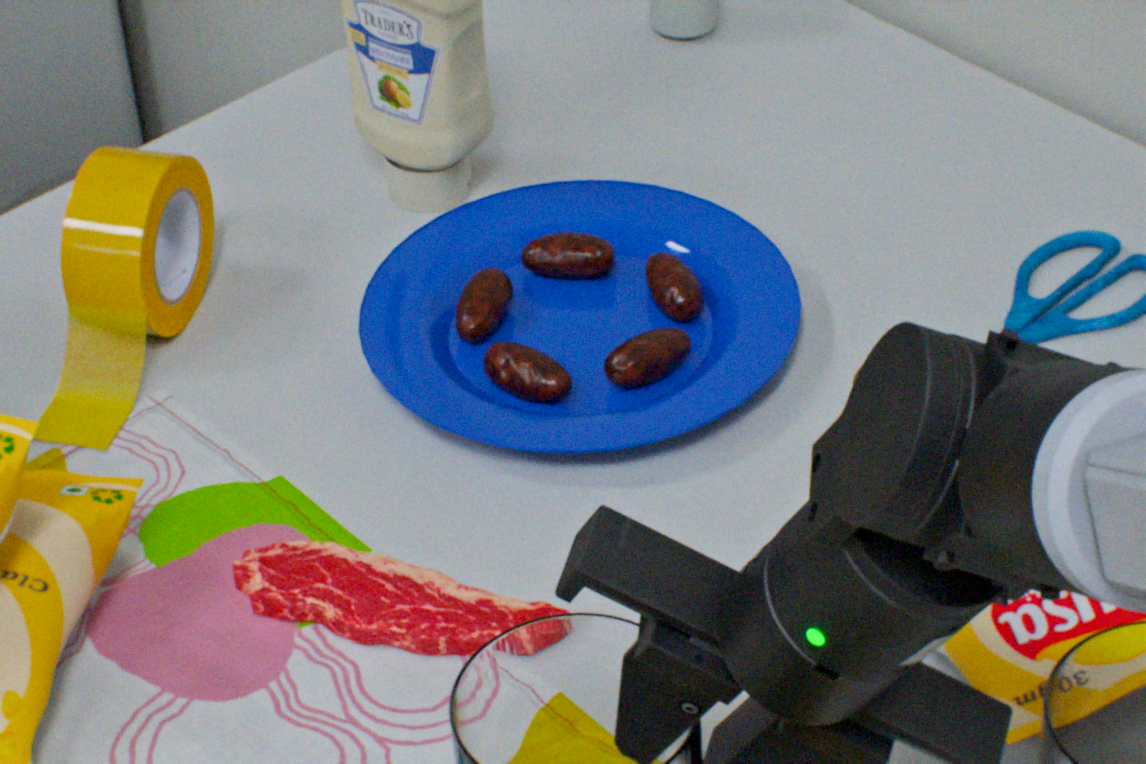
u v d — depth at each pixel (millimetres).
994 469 637
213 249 1238
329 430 1129
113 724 996
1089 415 606
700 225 1206
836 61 1341
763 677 780
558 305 1182
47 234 1254
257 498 1095
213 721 995
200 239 1195
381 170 1283
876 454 690
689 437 1114
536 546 1065
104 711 1002
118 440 1129
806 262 1207
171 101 2098
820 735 811
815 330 1167
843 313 1176
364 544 1069
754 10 1384
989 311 1172
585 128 1304
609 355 1125
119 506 1031
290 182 1279
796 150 1279
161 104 2115
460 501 1088
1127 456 587
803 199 1247
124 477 1110
